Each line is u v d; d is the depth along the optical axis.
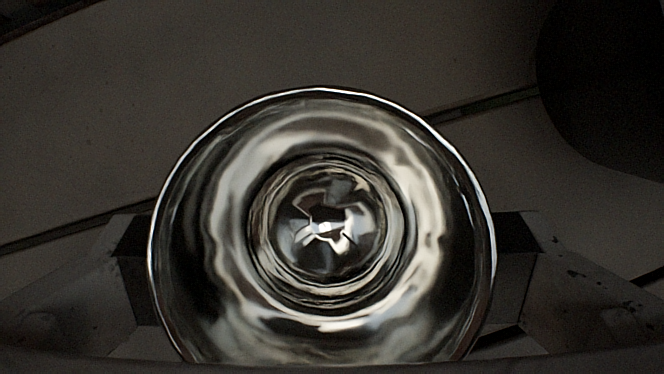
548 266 0.081
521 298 0.089
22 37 0.189
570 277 0.077
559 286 0.080
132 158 0.187
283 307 0.120
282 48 0.186
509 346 0.184
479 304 0.080
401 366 0.053
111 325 0.085
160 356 0.187
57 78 0.188
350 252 0.159
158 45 0.187
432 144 0.082
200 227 0.096
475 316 0.080
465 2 0.184
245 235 0.124
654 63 0.087
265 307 0.114
